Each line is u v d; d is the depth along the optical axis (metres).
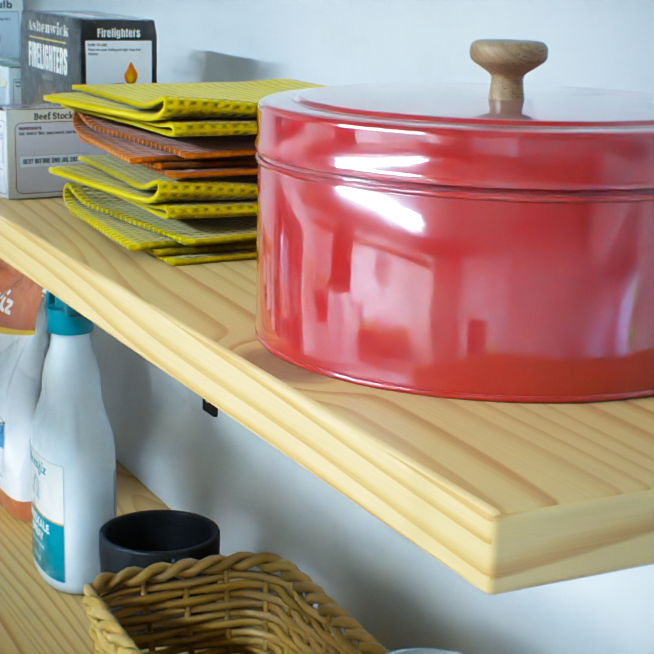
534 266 0.501
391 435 0.475
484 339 0.508
